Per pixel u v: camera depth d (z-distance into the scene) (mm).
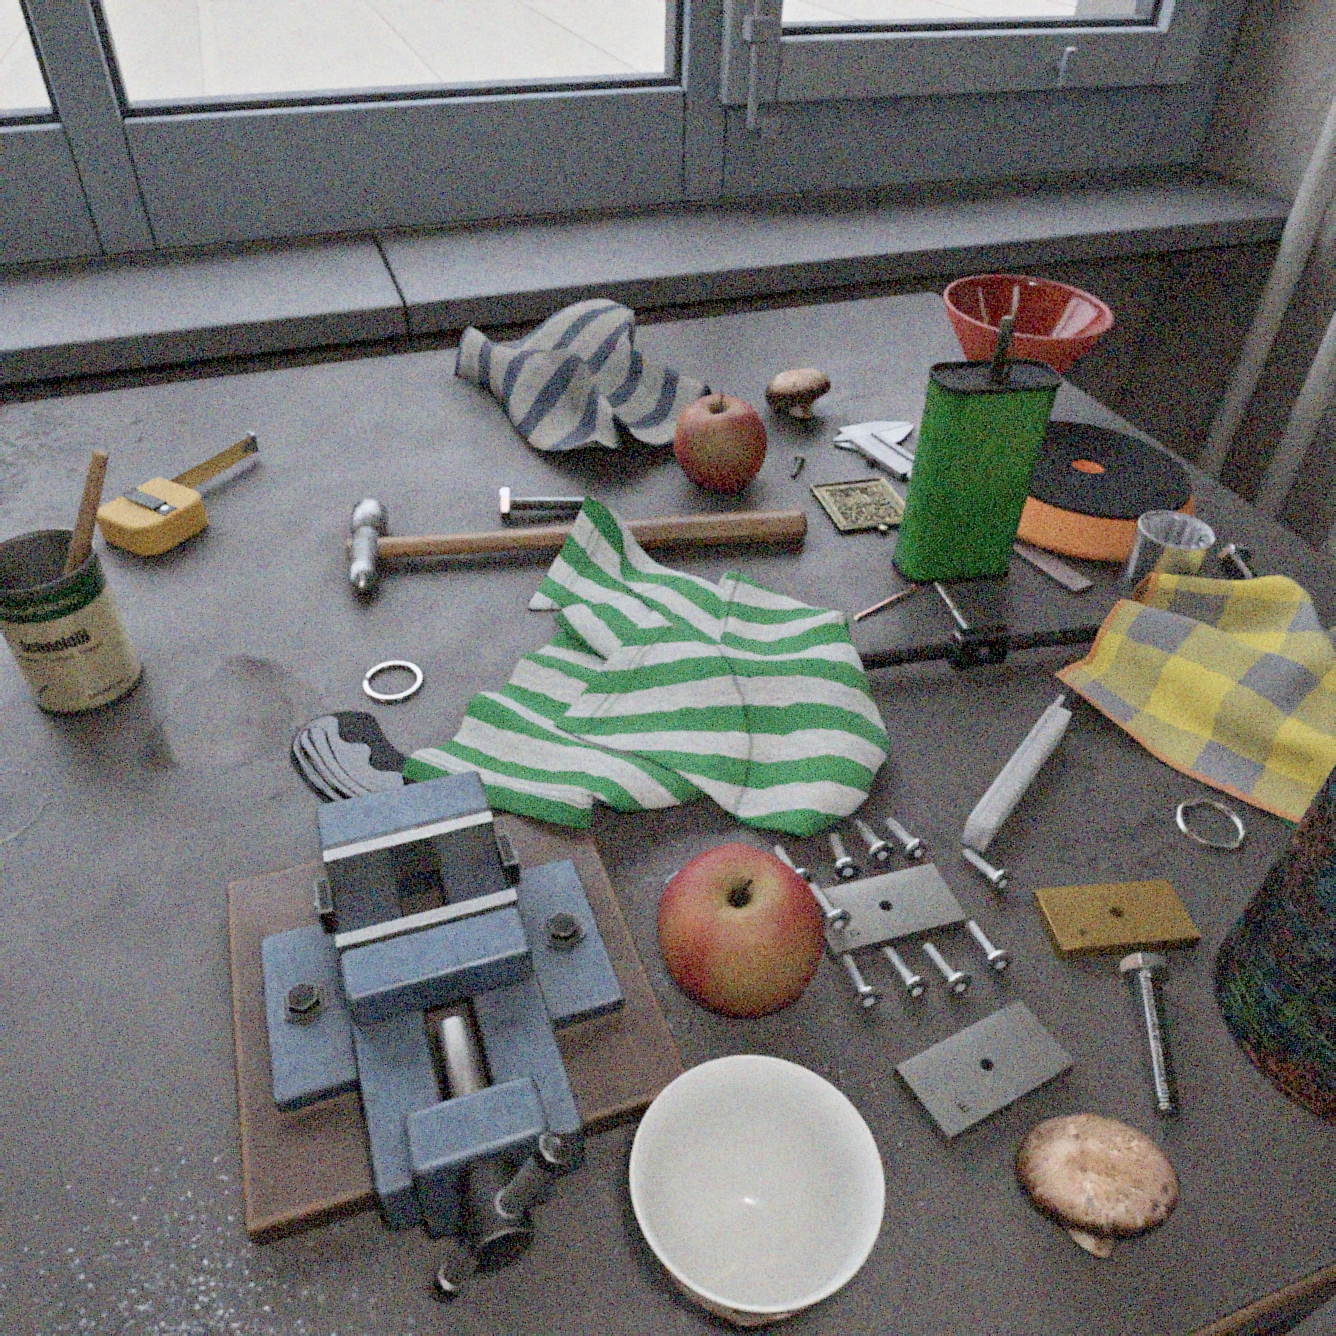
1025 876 449
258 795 476
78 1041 380
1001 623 589
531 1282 321
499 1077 329
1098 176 1220
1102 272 1335
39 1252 323
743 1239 313
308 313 842
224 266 920
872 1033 390
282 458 716
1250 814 480
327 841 376
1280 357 1227
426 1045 337
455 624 577
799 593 606
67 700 505
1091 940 415
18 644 483
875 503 684
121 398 782
